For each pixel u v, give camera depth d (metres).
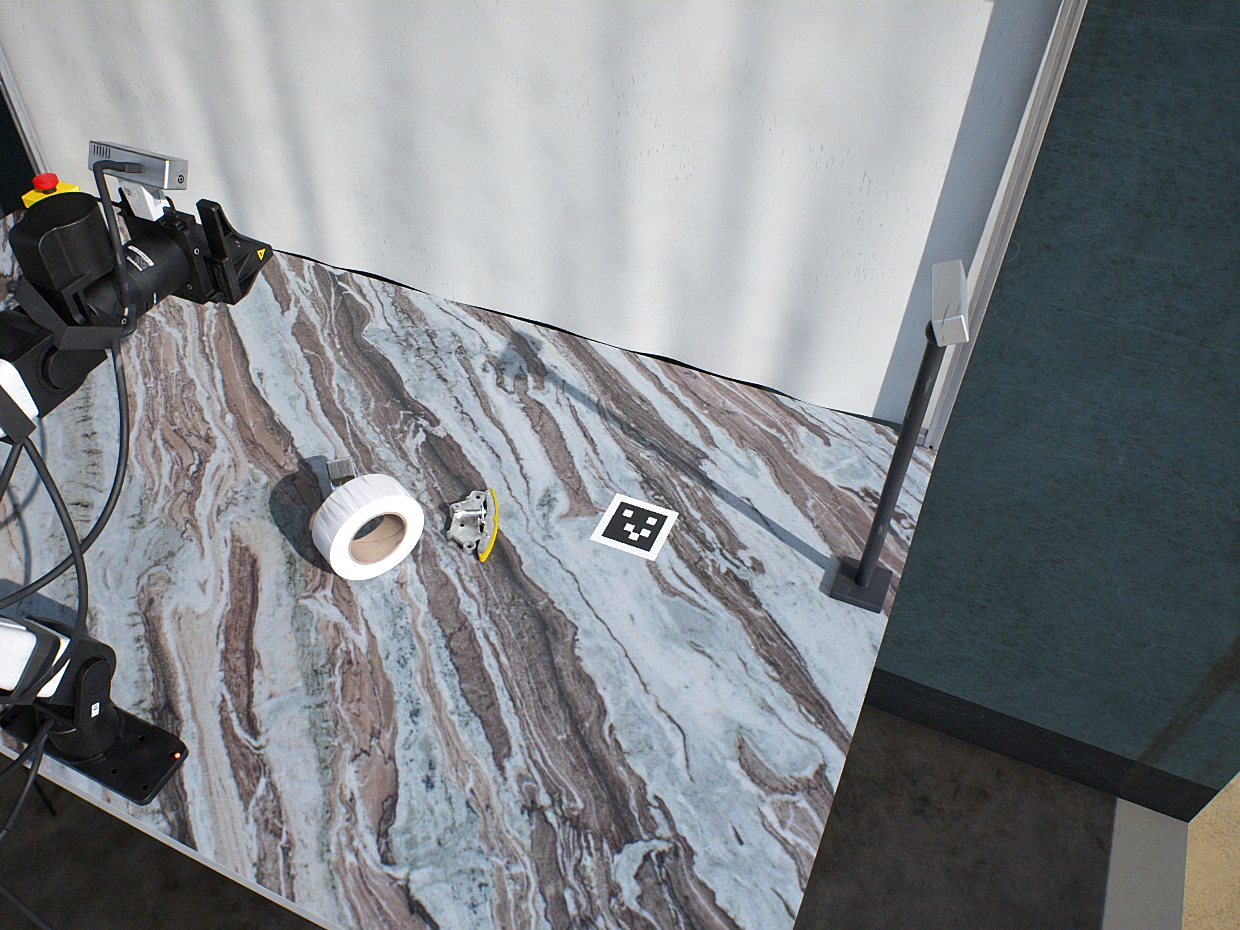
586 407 1.334
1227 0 0.927
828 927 1.627
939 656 1.750
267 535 1.161
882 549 1.164
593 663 1.044
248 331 1.441
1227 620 1.423
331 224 1.506
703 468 1.255
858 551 1.162
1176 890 1.671
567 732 0.985
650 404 1.341
